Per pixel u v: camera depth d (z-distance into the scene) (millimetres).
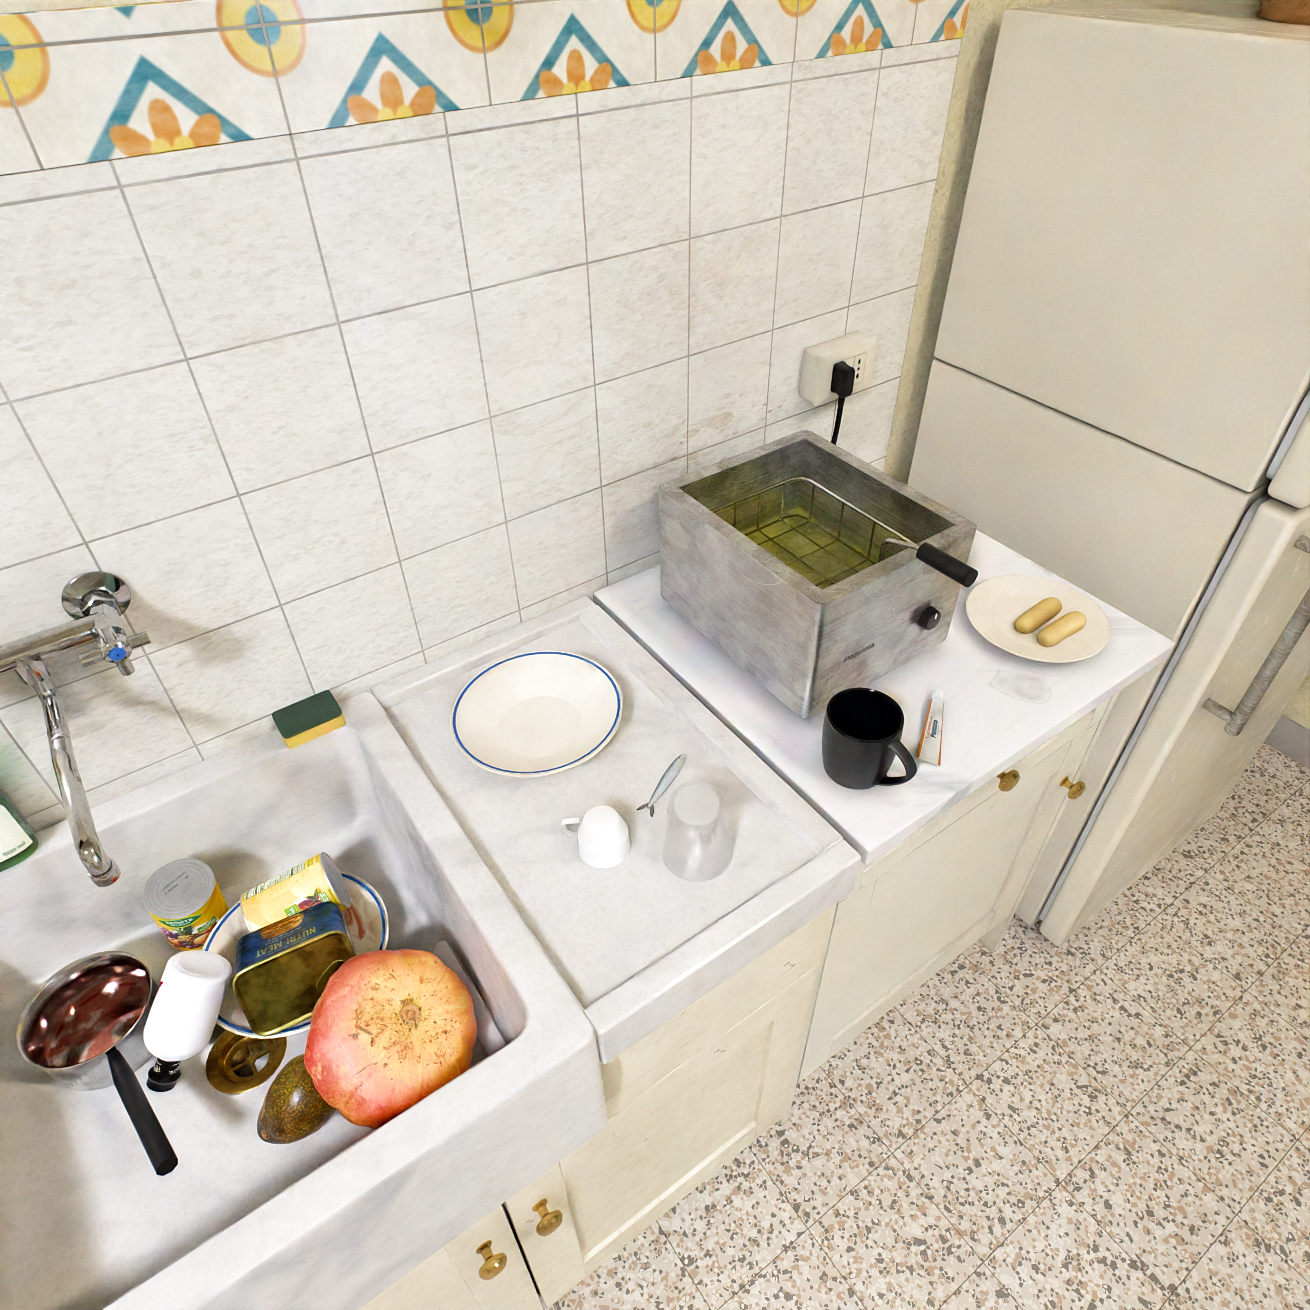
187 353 836
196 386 856
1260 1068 1648
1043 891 1755
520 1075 796
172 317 812
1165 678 1354
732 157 1063
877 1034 1706
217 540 952
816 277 1248
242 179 785
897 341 1426
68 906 1034
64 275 749
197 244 792
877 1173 1525
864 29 1070
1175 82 1021
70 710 960
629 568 1351
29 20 652
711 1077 1185
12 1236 855
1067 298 1230
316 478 979
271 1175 899
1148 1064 1657
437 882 1017
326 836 1199
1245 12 1090
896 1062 1666
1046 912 1791
